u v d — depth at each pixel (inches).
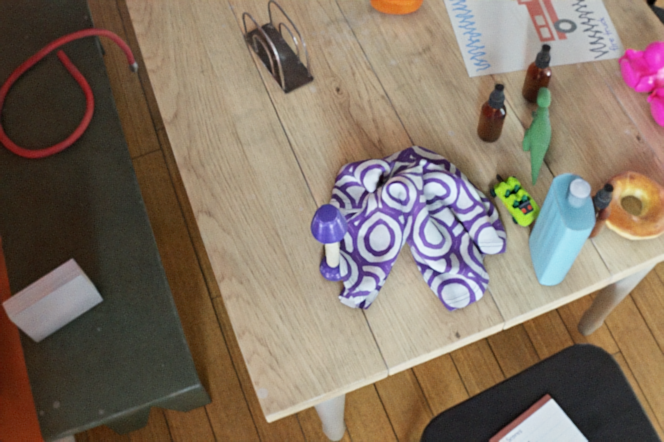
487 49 48.83
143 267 55.86
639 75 45.92
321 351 39.82
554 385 50.61
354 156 45.37
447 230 42.38
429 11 50.58
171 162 81.05
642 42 48.92
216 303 73.31
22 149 60.56
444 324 40.27
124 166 60.08
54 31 67.39
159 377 51.88
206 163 45.51
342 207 43.06
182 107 47.54
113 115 62.50
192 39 50.18
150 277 55.46
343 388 38.92
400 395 68.48
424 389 68.66
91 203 58.60
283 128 46.65
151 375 51.96
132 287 55.13
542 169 44.51
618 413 49.45
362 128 46.29
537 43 48.98
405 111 46.76
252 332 40.44
